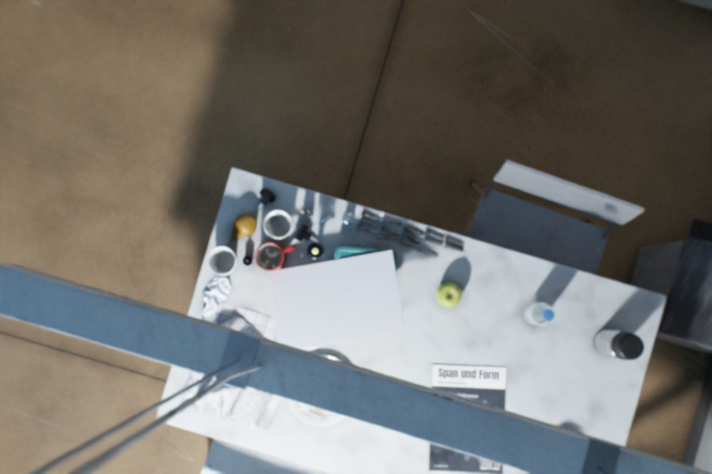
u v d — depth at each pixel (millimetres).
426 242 2937
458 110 3701
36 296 1373
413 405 1365
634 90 3703
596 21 3715
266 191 2910
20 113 3703
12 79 3709
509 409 2914
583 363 2920
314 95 3704
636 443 3641
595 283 2931
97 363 3659
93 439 617
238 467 3195
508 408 2914
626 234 3678
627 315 2926
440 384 2913
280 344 1420
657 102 3701
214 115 3701
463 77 3706
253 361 1368
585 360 2920
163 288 3671
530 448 1362
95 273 3674
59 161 3694
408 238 2938
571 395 2915
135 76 3709
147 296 3670
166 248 3678
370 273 2838
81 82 3708
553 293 2929
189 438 3645
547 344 2922
